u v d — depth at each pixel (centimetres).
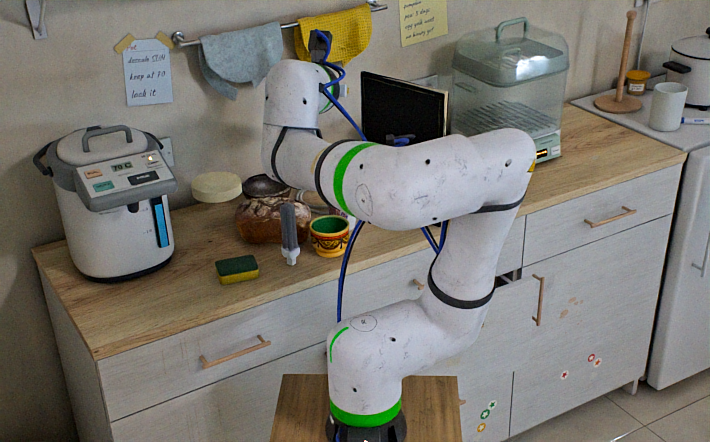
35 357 216.1
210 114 211.8
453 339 160.5
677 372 277.7
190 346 179.4
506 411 247.3
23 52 184.3
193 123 210.5
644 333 266.5
